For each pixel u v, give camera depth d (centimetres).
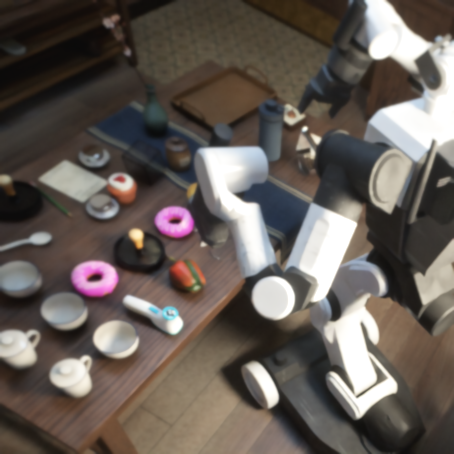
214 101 167.3
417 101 92.8
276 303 85.3
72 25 242.5
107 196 131.4
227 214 85.6
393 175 79.8
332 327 159.6
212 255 134.1
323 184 82.5
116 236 130.4
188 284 121.8
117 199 135.0
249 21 334.3
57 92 256.7
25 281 116.9
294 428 192.4
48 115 246.9
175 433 180.6
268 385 179.0
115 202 133.4
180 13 320.0
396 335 227.1
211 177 82.6
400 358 221.0
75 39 254.0
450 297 117.3
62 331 113.5
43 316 108.6
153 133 152.1
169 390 188.4
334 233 83.7
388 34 97.5
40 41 232.0
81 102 257.0
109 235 130.1
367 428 173.5
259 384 178.1
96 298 119.8
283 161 160.8
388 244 107.2
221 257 135.0
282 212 148.9
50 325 113.5
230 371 198.4
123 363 112.9
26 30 234.1
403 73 271.3
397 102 285.6
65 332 113.5
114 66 277.8
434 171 86.7
